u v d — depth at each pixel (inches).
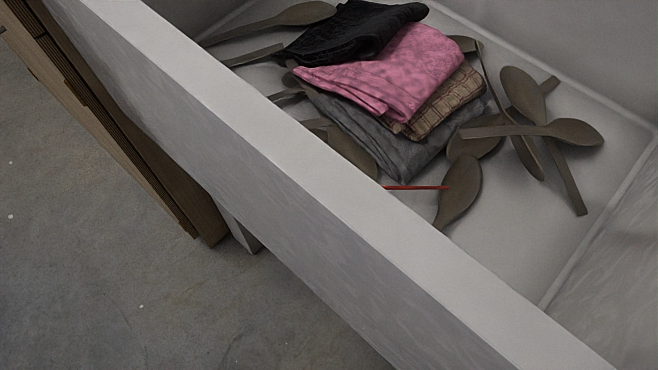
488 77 20.08
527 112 19.81
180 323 41.12
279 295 42.27
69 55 20.63
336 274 12.13
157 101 13.41
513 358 7.10
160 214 46.55
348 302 13.78
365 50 19.33
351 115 18.76
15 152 50.56
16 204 47.32
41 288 42.86
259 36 23.30
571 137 19.61
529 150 17.78
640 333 8.61
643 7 17.16
